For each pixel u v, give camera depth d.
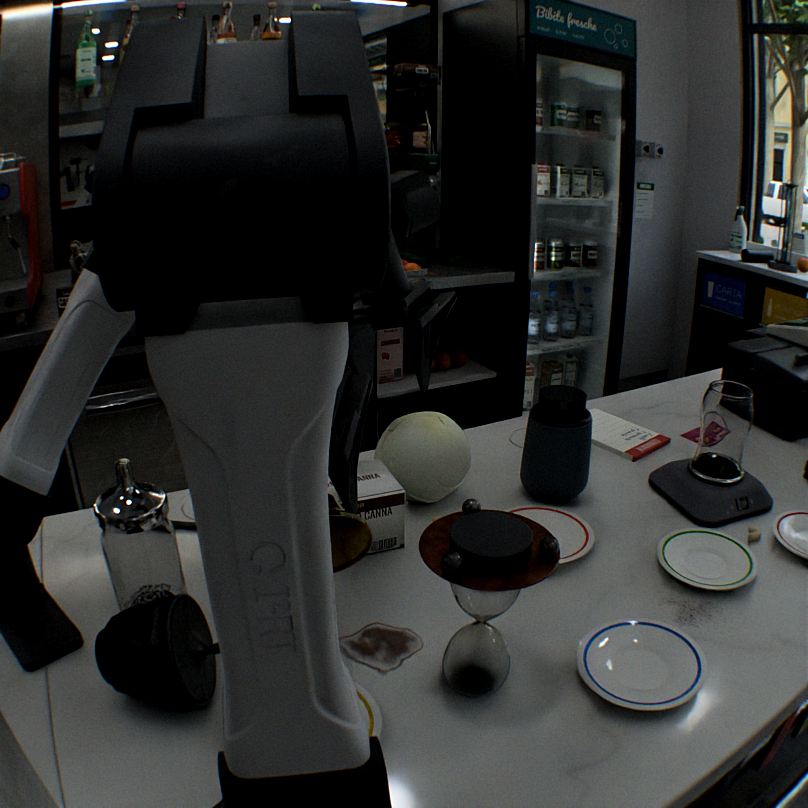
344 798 0.258
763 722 0.419
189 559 0.649
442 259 2.469
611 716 0.451
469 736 0.441
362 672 0.508
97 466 1.851
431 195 0.723
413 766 0.414
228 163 0.176
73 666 0.478
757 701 0.442
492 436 0.951
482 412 2.645
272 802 0.251
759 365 0.958
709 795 0.788
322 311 0.192
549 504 0.768
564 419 0.728
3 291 1.547
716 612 0.560
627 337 3.586
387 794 0.275
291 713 0.236
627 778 0.390
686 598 0.586
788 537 0.654
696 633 0.535
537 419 0.739
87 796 0.352
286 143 0.181
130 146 0.177
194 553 0.660
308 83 0.196
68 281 2.094
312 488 0.213
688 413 1.034
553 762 0.412
